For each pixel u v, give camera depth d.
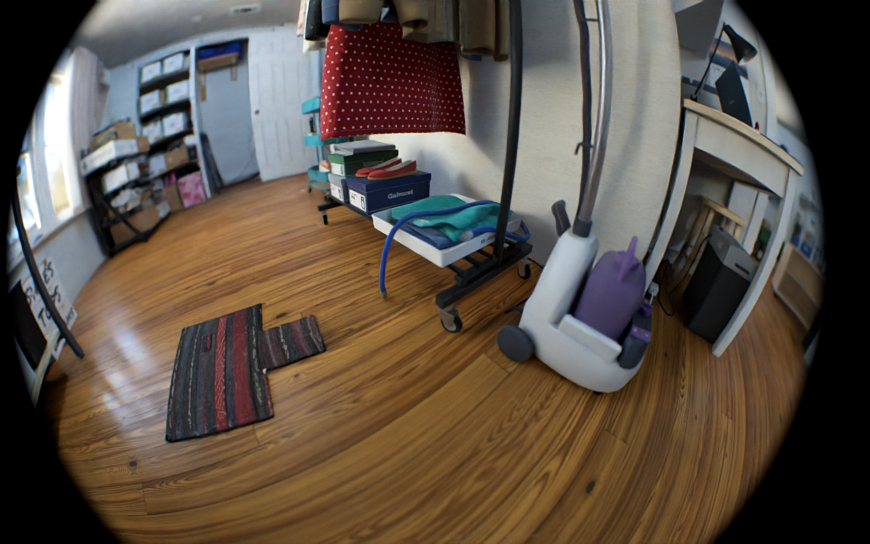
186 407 0.337
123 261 0.953
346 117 0.641
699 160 0.568
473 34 0.528
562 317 0.461
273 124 2.358
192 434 0.291
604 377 0.369
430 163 1.264
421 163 1.321
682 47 0.347
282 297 0.747
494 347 0.581
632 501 0.173
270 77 2.037
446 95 0.871
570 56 0.514
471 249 0.634
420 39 0.524
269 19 1.595
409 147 1.353
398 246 1.058
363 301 0.743
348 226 1.261
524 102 0.733
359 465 0.334
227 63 1.910
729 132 0.209
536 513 0.230
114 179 0.851
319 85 2.587
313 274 0.870
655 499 0.146
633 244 0.343
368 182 0.862
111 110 0.809
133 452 0.164
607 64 0.256
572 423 0.373
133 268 0.874
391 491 0.294
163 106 1.390
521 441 0.363
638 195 0.536
